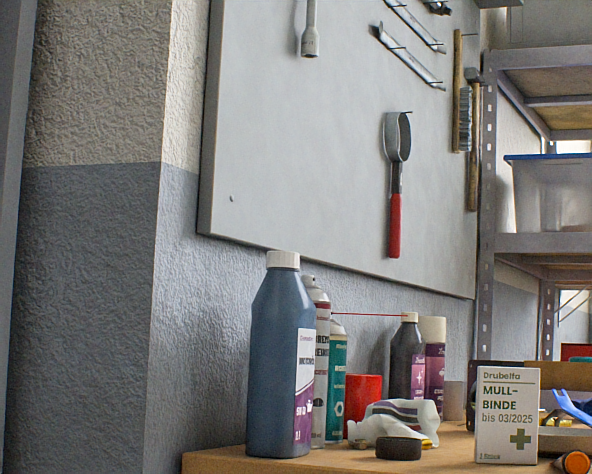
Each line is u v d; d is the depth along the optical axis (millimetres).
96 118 1188
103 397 1137
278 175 1380
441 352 1866
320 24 1518
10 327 1203
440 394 1859
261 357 1156
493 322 2666
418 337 1773
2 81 1179
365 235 1693
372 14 1733
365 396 1438
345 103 1612
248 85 1297
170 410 1159
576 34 2495
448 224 2168
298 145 1442
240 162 1276
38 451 1165
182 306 1186
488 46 2626
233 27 1259
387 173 1799
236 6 1266
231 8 1254
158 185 1140
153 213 1139
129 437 1117
